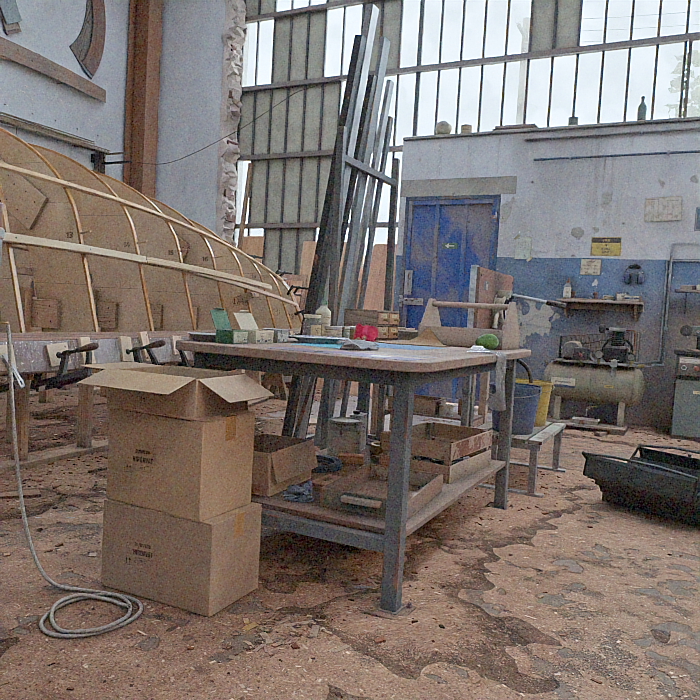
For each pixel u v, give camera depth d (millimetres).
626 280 6038
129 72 8347
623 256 6114
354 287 4473
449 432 3131
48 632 1765
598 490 3669
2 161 3470
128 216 3710
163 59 8457
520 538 2780
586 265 6254
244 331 2298
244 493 2087
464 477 2773
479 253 6735
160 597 1994
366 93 4097
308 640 1820
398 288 7107
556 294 6385
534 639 1899
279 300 5740
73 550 2372
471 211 6761
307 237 7946
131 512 2035
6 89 6943
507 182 6564
